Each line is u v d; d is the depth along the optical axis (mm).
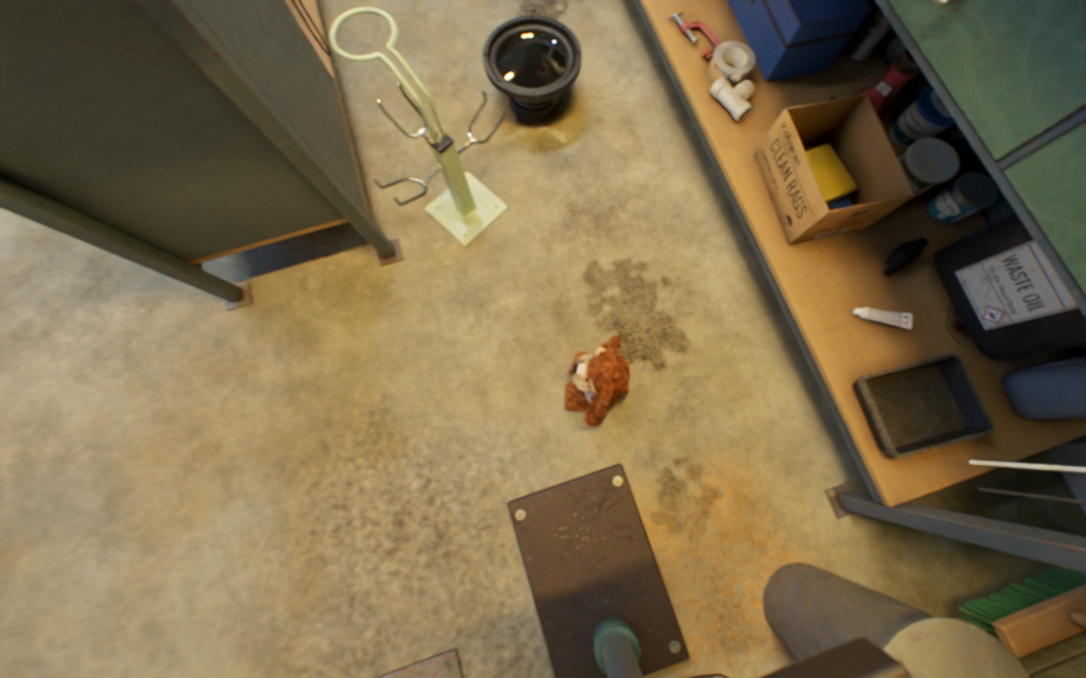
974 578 1043
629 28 1463
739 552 1055
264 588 1031
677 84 1215
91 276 1229
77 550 1050
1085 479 1057
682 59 1191
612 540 1020
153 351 1175
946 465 923
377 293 1220
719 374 1166
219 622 1013
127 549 1051
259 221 977
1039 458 1114
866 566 1049
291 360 1170
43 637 1003
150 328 1191
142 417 1131
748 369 1170
